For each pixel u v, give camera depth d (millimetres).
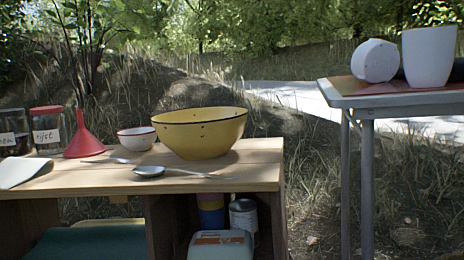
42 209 1217
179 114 1144
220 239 981
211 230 1034
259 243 1094
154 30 16440
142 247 1096
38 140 1179
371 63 857
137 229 1166
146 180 876
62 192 880
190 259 960
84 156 1125
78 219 1838
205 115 1160
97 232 1177
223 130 950
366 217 803
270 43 10828
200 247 957
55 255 1105
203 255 955
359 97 727
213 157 1005
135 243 1120
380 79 878
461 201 1733
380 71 869
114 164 1029
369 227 806
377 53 855
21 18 2383
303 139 2125
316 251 1540
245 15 12114
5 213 1070
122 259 1048
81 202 1910
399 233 1586
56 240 1170
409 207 1706
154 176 882
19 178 942
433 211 1680
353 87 845
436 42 711
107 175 938
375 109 745
